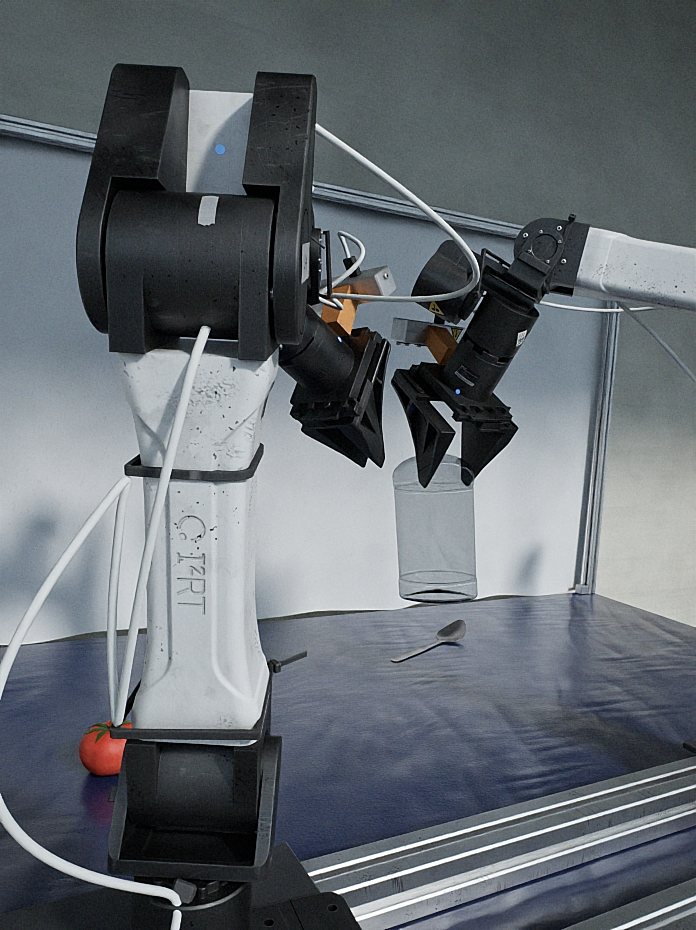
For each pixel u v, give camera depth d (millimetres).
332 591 1265
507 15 1369
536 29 1405
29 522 1003
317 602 1258
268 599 1199
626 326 1613
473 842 542
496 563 1429
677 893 497
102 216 291
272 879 478
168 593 339
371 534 1274
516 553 1440
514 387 1397
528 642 1152
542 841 563
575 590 1494
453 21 1315
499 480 1405
